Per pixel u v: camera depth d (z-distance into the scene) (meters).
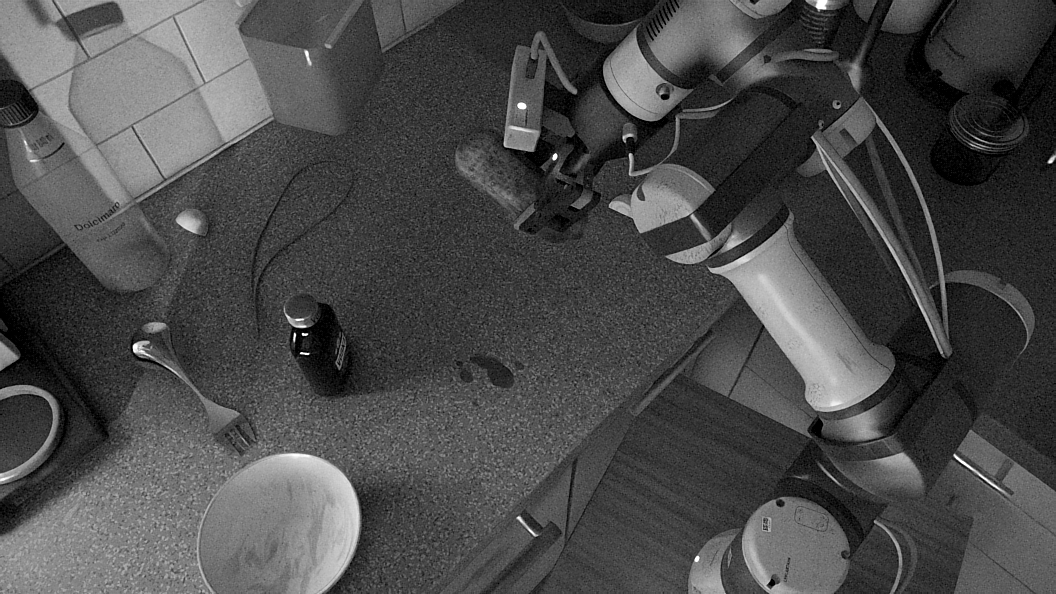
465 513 0.769
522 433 0.814
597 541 0.875
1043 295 0.907
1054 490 0.821
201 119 0.979
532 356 0.863
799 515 0.686
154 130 0.940
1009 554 1.023
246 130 1.043
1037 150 1.030
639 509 0.895
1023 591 1.050
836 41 1.146
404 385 0.844
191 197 0.985
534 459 0.799
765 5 0.493
